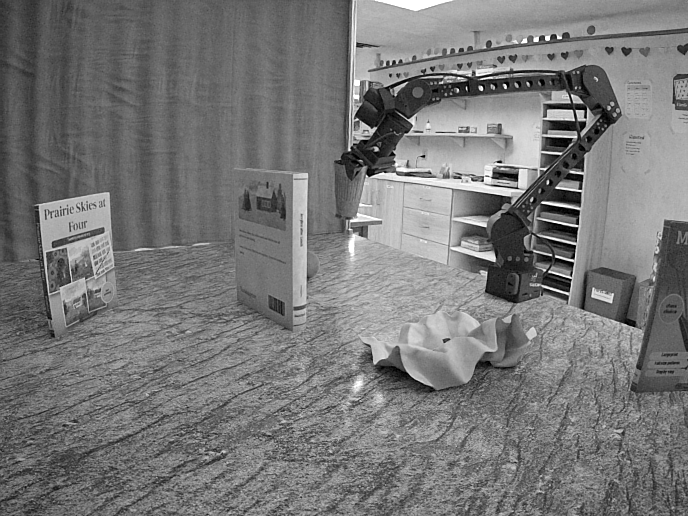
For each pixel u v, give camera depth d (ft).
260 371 2.080
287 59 4.809
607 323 2.711
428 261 4.288
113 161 4.123
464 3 10.295
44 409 1.565
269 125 4.934
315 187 5.324
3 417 1.453
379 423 1.693
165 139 4.370
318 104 5.138
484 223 10.945
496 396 1.883
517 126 11.932
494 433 1.610
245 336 2.469
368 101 3.086
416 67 15.166
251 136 4.817
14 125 3.515
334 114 5.283
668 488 1.180
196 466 1.378
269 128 4.942
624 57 8.849
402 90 2.984
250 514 1.184
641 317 8.745
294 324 2.554
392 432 1.633
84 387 1.785
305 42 4.873
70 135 3.816
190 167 4.559
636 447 1.424
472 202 11.998
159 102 4.224
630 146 9.138
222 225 4.849
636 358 2.178
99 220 2.596
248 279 2.886
